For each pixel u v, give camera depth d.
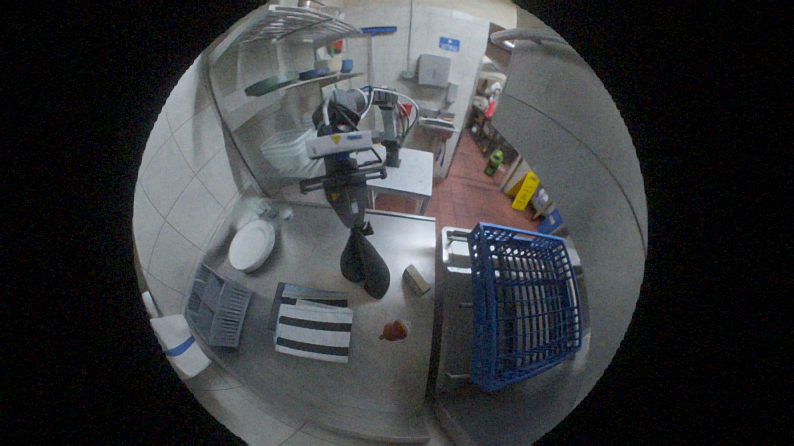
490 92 3.155
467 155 2.604
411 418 0.205
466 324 0.468
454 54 0.792
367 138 0.184
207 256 0.339
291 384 0.249
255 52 0.224
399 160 0.764
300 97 0.681
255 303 0.371
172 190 0.165
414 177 0.689
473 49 0.690
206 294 0.252
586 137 0.058
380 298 0.406
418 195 0.640
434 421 0.212
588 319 0.350
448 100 1.151
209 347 0.166
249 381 0.163
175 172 0.161
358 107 0.250
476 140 2.946
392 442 0.129
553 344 0.246
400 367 0.311
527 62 0.096
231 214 0.454
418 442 0.118
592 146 0.053
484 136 2.778
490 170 2.193
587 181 0.071
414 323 0.380
